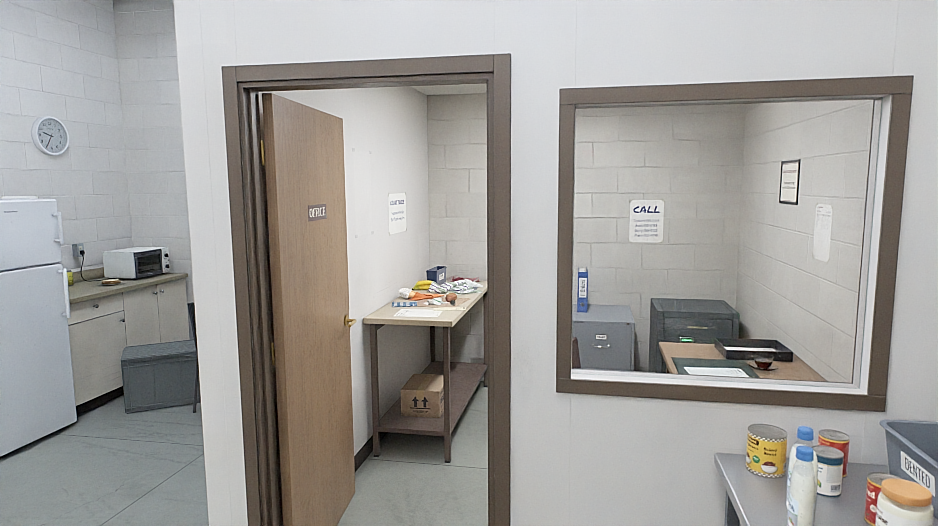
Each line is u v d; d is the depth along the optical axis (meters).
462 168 5.037
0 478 3.559
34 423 3.971
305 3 2.034
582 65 1.894
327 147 2.835
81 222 5.137
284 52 2.070
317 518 2.724
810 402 1.885
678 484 2.007
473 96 4.944
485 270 5.111
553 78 1.916
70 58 5.005
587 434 2.043
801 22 1.766
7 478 3.558
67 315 4.143
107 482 3.496
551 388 2.046
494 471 2.122
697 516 2.009
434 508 3.186
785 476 1.696
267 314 2.300
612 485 2.050
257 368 2.245
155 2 5.358
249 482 2.301
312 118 2.634
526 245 2.000
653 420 1.996
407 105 4.494
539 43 1.910
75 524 3.067
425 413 3.903
